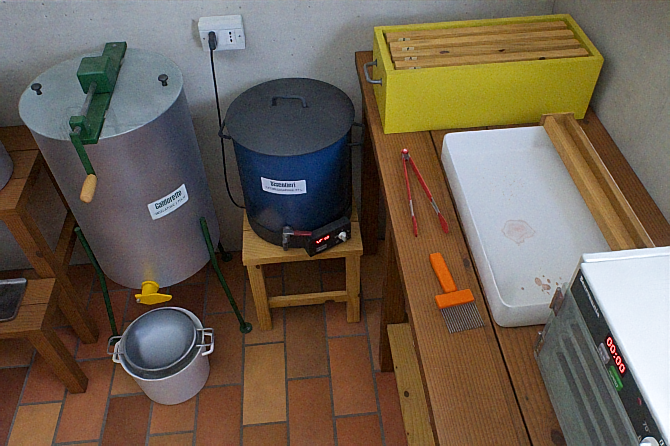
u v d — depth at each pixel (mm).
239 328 2116
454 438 930
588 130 1464
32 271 2324
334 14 1667
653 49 1252
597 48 1483
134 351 1835
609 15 1414
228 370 2000
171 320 1911
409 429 1534
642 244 1079
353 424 1857
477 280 1159
